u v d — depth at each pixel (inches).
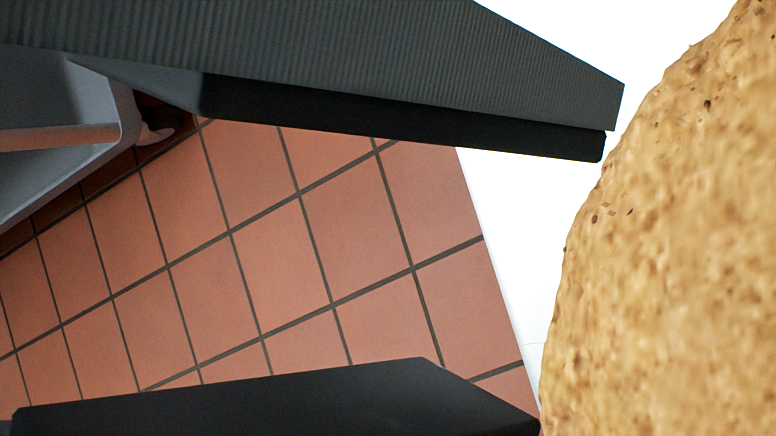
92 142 54.24
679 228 6.52
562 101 2.30
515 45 2.09
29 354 73.34
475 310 52.52
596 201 7.33
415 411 2.52
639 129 7.01
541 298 10.48
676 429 6.46
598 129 2.48
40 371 72.85
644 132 6.94
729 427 6.26
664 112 6.89
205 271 62.74
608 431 6.88
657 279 6.59
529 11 10.20
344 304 57.12
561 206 10.24
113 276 67.43
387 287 55.39
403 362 2.85
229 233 61.30
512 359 51.64
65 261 69.97
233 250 61.28
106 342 68.55
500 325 51.81
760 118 6.25
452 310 53.28
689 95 6.78
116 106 55.64
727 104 6.49
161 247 64.64
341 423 2.33
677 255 6.50
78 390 70.73
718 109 6.53
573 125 2.37
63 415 2.02
